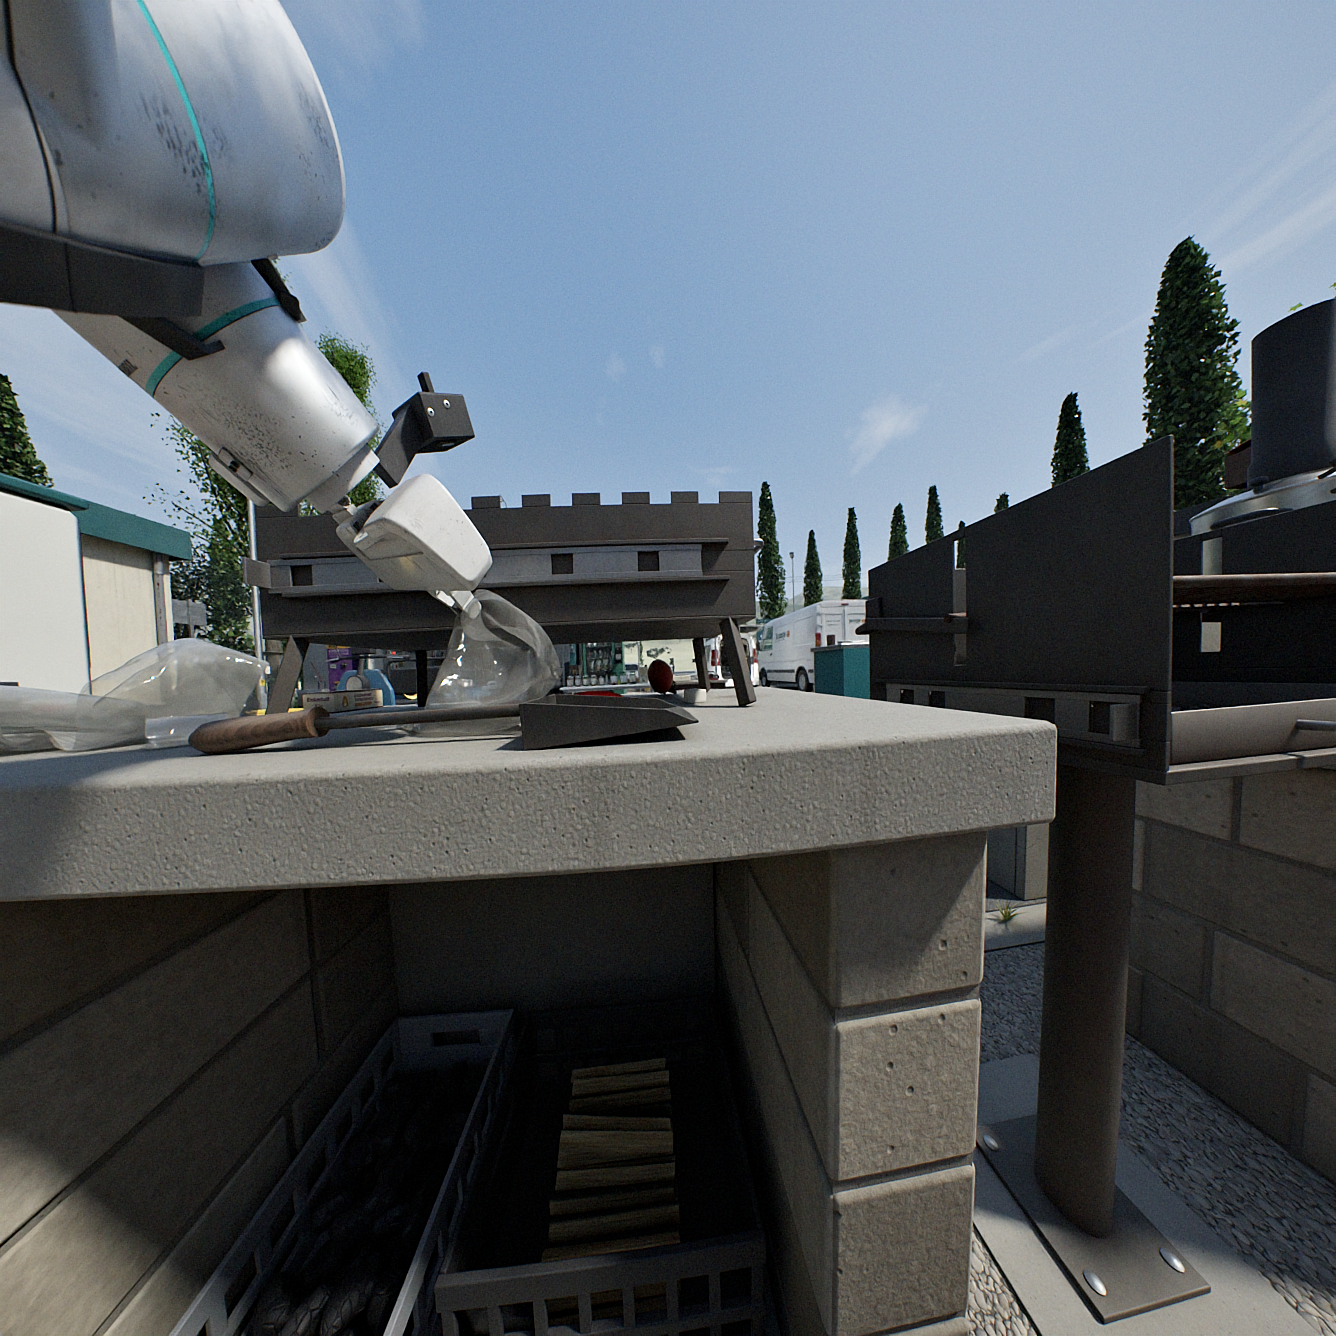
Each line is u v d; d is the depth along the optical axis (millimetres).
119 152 96
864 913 262
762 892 436
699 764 215
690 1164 521
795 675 10758
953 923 268
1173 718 287
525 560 416
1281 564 439
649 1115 517
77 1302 271
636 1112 518
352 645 515
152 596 4174
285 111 144
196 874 195
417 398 276
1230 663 484
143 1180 315
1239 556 473
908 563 560
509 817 208
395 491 262
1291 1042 540
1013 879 1243
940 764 228
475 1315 382
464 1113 526
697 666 709
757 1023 454
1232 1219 484
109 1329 287
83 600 1199
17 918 256
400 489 256
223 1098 384
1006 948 1014
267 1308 349
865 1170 270
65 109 84
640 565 431
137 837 192
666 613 436
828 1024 270
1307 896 526
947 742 227
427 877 206
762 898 430
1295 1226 470
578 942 703
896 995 266
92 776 197
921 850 264
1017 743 232
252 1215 403
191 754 259
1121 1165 549
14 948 254
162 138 105
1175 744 287
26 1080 255
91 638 3653
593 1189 443
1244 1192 507
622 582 423
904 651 576
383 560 313
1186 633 527
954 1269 279
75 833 189
